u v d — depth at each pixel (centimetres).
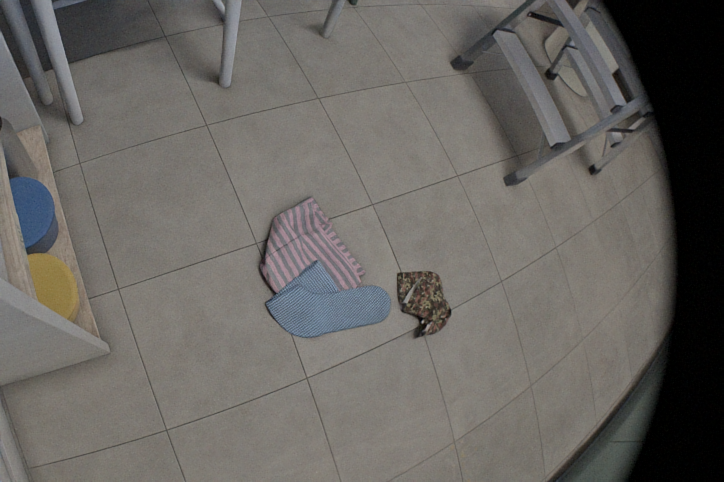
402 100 109.0
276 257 94.4
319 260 95.4
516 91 113.1
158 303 95.0
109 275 96.3
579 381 89.5
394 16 117.7
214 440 88.3
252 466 86.9
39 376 91.0
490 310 95.0
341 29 114.7
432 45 115.3
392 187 102.3
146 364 92.0
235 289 95.9
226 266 97.1
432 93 110.2
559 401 88.4
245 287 96.0
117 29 112.8
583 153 108.8
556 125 83.7
